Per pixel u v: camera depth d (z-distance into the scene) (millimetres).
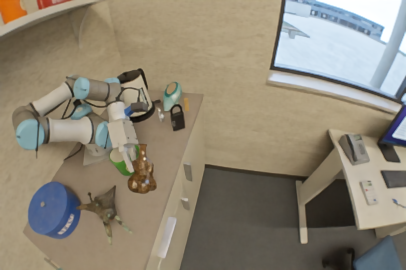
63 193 416
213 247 1090
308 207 1244
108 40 772
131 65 950
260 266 951
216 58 823
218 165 1552
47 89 486
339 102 799
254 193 1401
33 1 295
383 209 501
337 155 860
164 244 475
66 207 387
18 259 294
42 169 494
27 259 336
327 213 1169
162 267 520
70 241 377
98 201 426
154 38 798
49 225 333
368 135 884
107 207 425
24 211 386
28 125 254
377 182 618
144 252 386
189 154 771
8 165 340
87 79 380
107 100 458
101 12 650
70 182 538
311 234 1066
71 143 655
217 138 1278
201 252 1064
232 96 975
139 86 696
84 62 652
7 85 312
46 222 337
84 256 352
